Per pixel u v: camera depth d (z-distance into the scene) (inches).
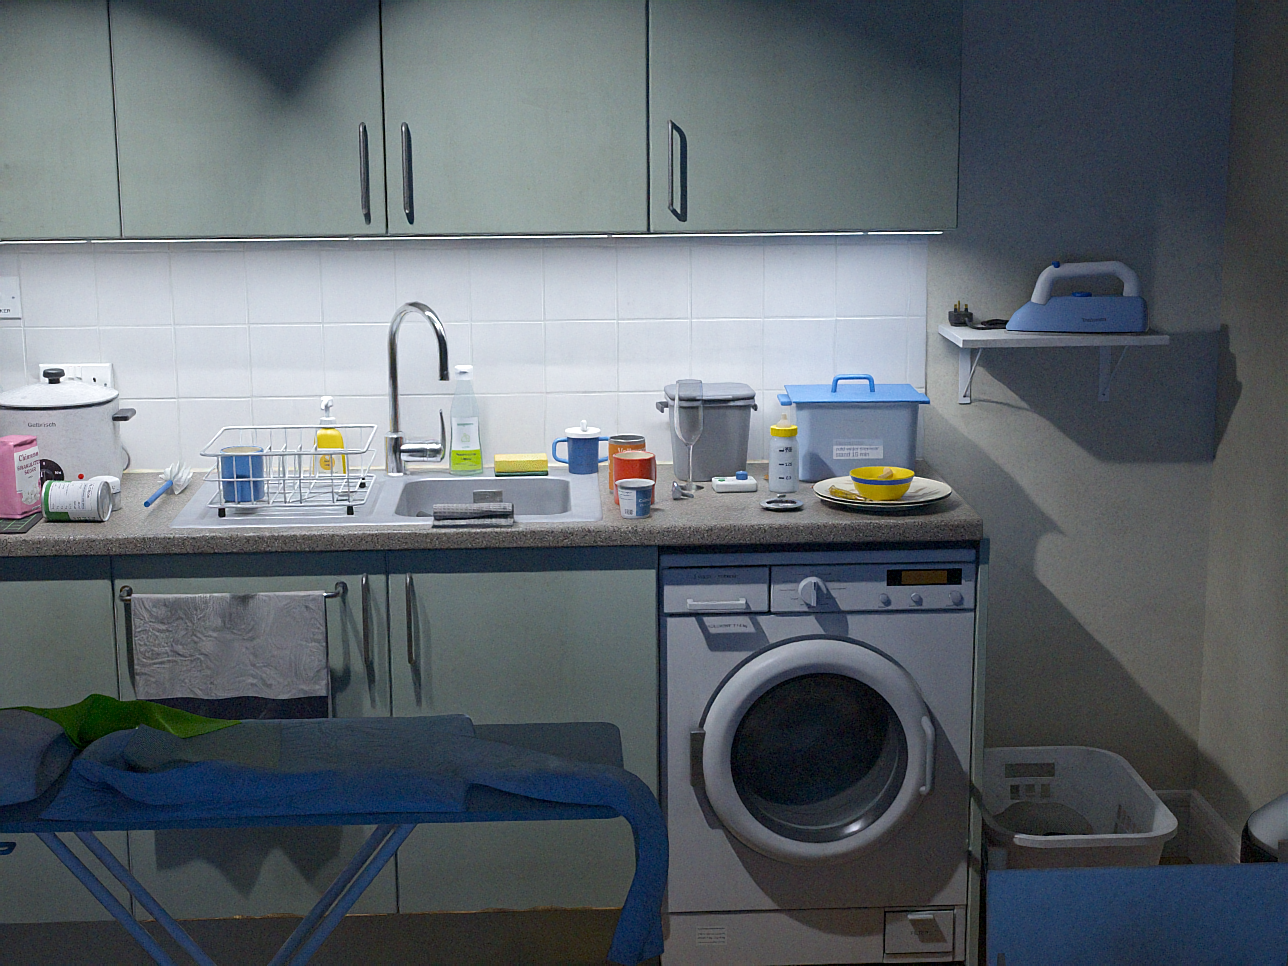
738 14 148.51
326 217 149.95
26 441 147.62
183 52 147.05
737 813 149.00
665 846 96.68
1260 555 159.11
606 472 163.99
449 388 165.35
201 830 148.28
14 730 98.76
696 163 150.53
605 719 148.14
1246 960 91.45
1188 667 173.69
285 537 143.37
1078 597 171.93
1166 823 156.18
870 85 150.03
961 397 167.77
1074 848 153.27
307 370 164.48
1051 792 172.72
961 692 149.90
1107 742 174.68
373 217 150.12
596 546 144.71
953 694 149.90
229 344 163.74
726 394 158.01
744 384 162.88
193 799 93.92
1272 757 157.20
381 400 165.30
